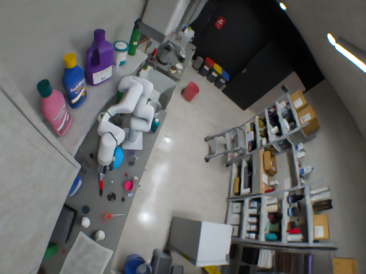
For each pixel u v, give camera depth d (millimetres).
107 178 963
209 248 1179
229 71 3731
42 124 190
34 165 194
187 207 2124
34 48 243
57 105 355
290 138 2008
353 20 303
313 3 543
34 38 226
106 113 553
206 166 2633
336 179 1108
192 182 2350
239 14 2405
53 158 267
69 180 409
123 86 629
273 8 1832
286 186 1850
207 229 1257
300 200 1512
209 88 3723
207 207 2300
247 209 2048
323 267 799
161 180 2092
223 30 2849
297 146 1805
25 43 205
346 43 460
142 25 905
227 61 3503
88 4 355
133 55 850
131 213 1679
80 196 801
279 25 2218
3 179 114
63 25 308
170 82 1845
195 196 2273
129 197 998
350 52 435
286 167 2005
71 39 387
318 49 1131
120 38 788
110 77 688
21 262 163
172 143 2448
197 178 2431
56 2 228
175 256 1702
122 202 955
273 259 1278
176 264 1652
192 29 2300
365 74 433
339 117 1279
